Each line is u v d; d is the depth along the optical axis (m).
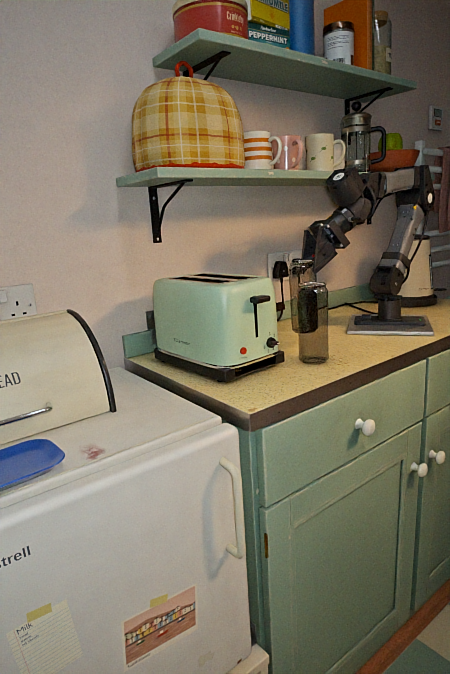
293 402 0.817
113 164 1.035
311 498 0.896
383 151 1.373
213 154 0.968
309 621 0.981
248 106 1.238
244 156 1.056
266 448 0.792
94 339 0.831
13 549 0.542
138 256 1.112
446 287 2.076
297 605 0.943
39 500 0.568
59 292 1.008
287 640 0.928
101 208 1.035
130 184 1.004
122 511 0.629
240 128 1.033
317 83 1.265
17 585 0.553
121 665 0.671
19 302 0.951
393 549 1.164
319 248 1.043
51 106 0.934
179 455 0.676
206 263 1.238
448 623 1.336
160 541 0.679
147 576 0.674
